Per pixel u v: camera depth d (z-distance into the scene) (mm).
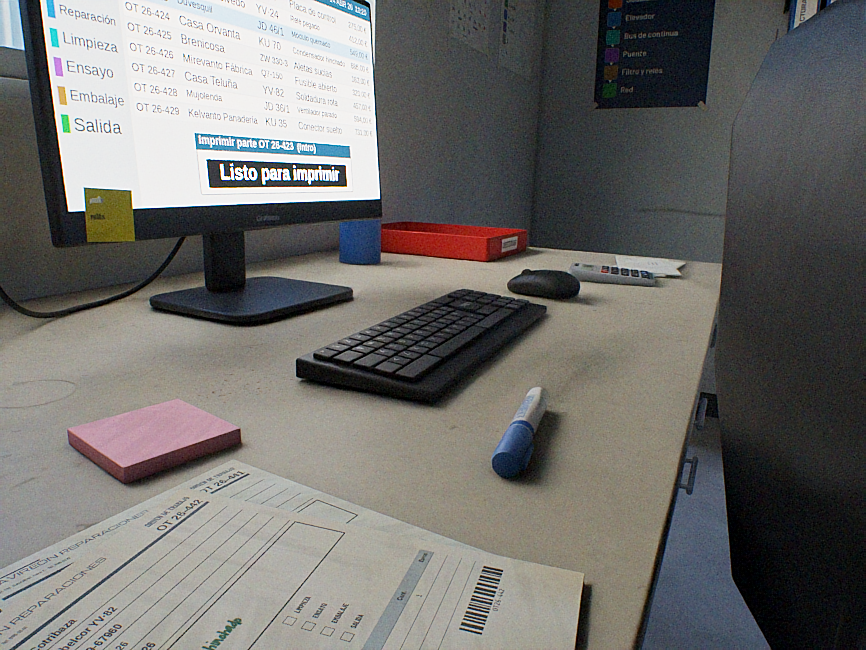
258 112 740
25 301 769
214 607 237
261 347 603
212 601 240
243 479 341
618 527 309
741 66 2191
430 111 1703
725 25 2187
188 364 543
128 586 246
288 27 776
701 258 2382
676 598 1385
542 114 2548
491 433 419
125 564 260
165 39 620
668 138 2350
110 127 574
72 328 649
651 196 2420
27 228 774
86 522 297
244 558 268
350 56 892
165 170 631
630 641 231
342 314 753
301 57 801
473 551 279
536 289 890
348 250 1153
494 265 1207
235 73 704
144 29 598
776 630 338
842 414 240
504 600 247
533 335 683
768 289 308
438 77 1718
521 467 354
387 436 409
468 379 529
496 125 2151
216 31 676
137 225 607
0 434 389
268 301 747
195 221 669
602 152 2471
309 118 822
